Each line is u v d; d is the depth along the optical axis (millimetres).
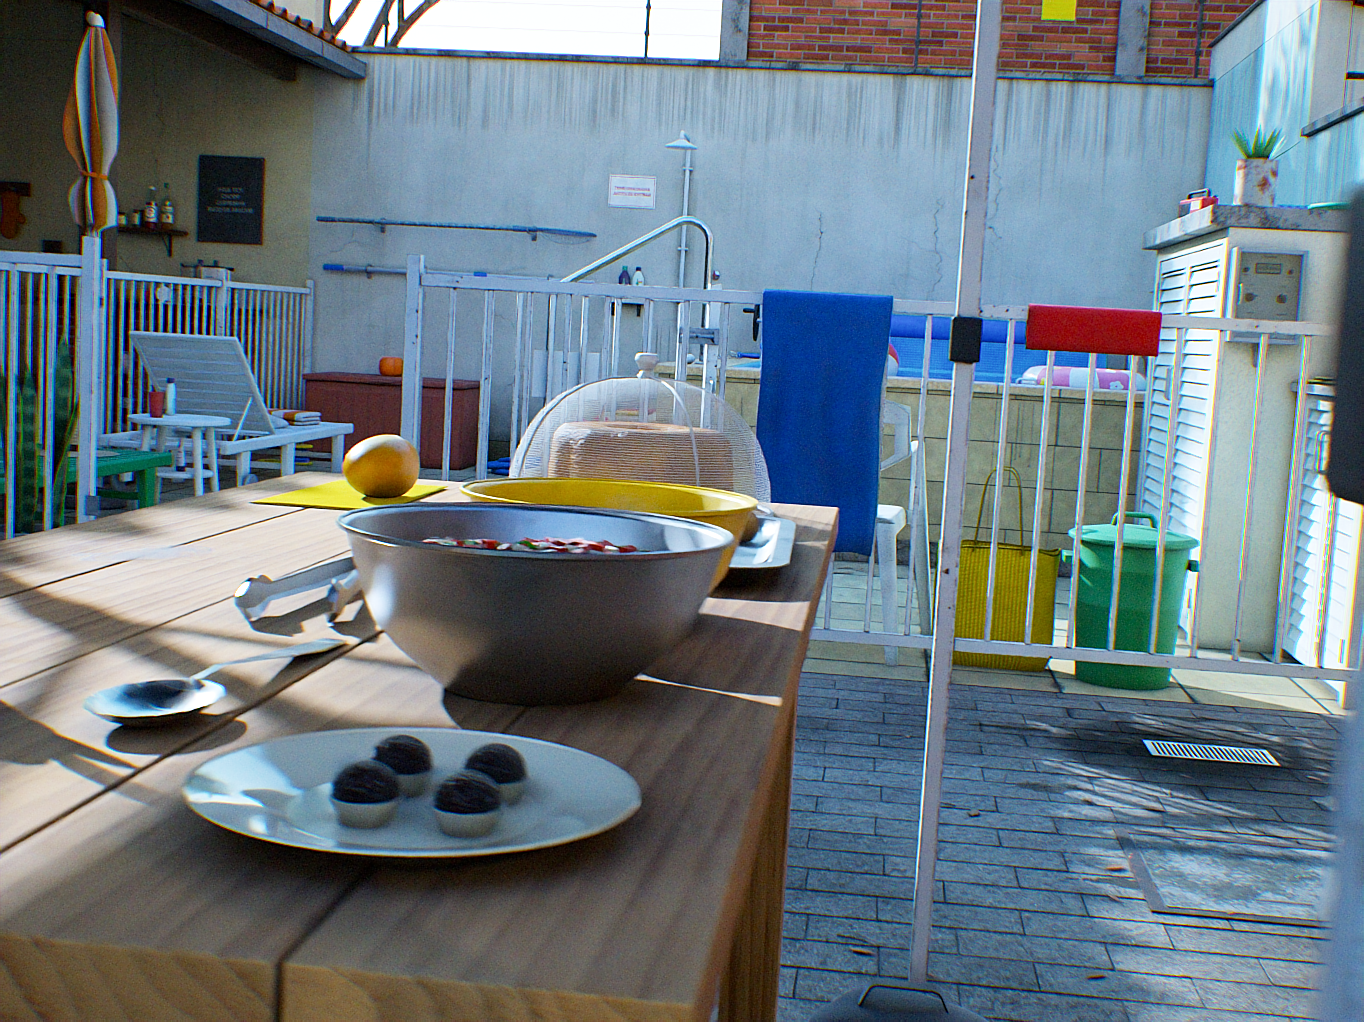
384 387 10434
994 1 2217
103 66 7400
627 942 589
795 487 4762
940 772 2328
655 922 610
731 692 1004
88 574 1297
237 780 717
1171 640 4869
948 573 2300
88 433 5030
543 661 904
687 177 10595
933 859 2341
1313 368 5477
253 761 743
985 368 10202
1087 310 4653
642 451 1863
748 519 1698
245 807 684
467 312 10895
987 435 7142
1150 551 4770
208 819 648
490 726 889
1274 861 3255
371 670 1010
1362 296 301
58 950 565
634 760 835
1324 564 5066
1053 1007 2481
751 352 10701
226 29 9719
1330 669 4674
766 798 879
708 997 588
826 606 4829
